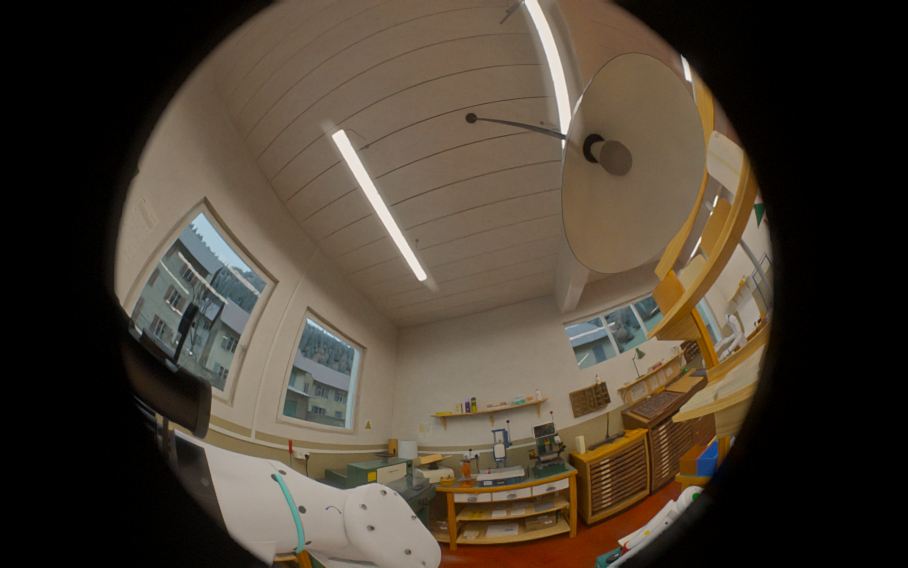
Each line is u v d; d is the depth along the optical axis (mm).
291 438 954
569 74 585
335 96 871
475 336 2903
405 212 1769
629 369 1680
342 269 2286
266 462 69
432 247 2113
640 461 664
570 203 210
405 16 402
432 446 2022
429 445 2040
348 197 1586
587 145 216
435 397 2482
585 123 154
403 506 121
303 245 1755
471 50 683
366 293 2672
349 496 96
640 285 2251
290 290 1500
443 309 3050
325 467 1079
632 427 1095
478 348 2763
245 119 684
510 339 2679
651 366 1427
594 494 682
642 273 2341
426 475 1395
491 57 720
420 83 907
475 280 2560
